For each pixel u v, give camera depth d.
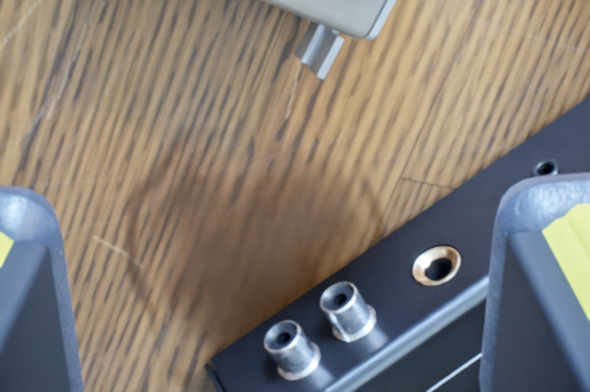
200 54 0.230
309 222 0.258
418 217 0.266
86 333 0.250
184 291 0.254
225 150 0.242
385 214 0.266
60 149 0.228
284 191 0.253
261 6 0.230
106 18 0.219
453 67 0.254
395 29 0.244
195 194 0.244
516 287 0.091
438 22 0.247
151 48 0.225
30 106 0.221
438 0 0.245
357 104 0.249
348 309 0.244
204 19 0.227
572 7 0.259
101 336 0.252
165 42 0.226
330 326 0.254
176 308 0.256
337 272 0.265
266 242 0.257
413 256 0.258
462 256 0.252
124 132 0.231
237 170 0.246
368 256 0.265
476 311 0.245
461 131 0.263
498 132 0.268
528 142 0.268
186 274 0.253
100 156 0.232
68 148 0.228
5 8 0.211
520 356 0.091
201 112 0.236
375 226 0.267
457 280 0.248
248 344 0.262
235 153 0.244
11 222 0.092
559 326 0.083
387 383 0.245
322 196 0.256
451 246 0.256
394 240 0.265
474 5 0.249
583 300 0.085
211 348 0.265
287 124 0.245
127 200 0.239
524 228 0.093
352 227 0.264
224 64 0.233
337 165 0.255
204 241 0.250
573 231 0.091
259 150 0.245
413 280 0.253
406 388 0.248
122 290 0.249
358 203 0.262
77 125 0.227
